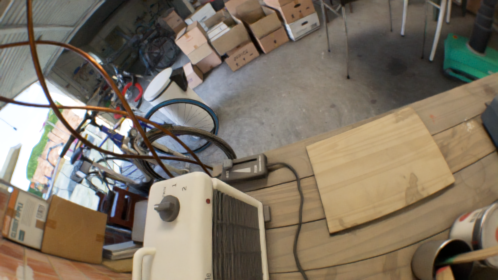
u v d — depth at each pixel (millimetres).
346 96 1286
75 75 2903
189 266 177
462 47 678
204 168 796
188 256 184
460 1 919
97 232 810
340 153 385
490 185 168
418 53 1104
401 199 275
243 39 1882
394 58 1212
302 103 1453
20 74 1015
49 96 262
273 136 1430
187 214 215
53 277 254
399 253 235
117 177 1347
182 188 241
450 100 291
